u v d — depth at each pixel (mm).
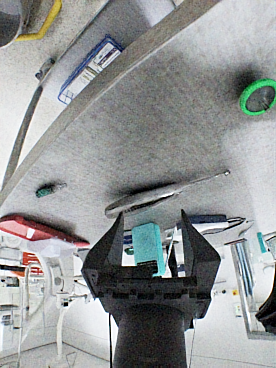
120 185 235
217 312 2332
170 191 232
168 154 186
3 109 1011
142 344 102
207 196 299
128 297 130
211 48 90
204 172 226
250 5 70
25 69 816
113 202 257
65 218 328
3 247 2739
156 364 90
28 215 301
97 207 294
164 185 247
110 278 140
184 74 107
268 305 220
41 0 571
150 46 96
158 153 183
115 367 97
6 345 2146
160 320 117
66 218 329
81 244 484
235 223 532
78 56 574
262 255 5391
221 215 413
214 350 2131
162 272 352
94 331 3737
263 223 631
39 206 270
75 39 493
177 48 91
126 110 132
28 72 836
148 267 139
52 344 4142
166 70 104
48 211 292
